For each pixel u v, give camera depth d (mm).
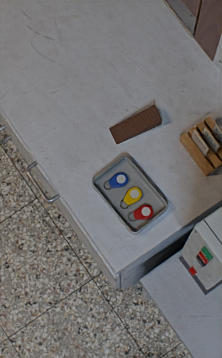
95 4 1663
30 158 1815
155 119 1567
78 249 2177
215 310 1586
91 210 1551
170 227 1539
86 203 1555
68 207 1576
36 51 1639
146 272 1971
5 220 2202
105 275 2031
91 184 1564
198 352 1566
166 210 1539
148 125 1568
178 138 1584
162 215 1546
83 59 1632
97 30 1647
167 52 1632
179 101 1604
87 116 1600
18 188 2224
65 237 2186
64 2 1665
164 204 1543
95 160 1577
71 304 2139
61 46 1640
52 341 2116
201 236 1124
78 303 2140
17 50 1640
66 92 1614
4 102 1612
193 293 1595
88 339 2115
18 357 2107
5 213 2207
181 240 1791
